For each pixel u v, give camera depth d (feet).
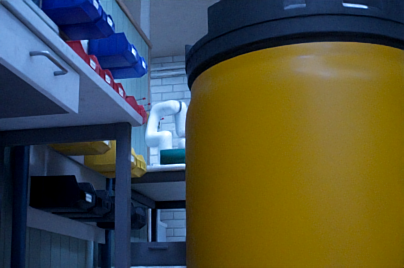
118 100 5.709
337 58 6.048
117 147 6.242
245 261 5.805
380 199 5.648
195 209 6.575
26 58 3.955
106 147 7.765
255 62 6.308
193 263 6.498
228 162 6.185
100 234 9.139
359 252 5.490
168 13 16.755
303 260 5.540
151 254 9.669
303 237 5.593
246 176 6.000
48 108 4.666
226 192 6.132
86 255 9.326
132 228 9.010
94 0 7.541
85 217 7.793
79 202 6.789
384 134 5.839
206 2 16.151
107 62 9.175
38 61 4.135
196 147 6.709
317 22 6.136
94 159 8.540
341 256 5.484
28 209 6.880
